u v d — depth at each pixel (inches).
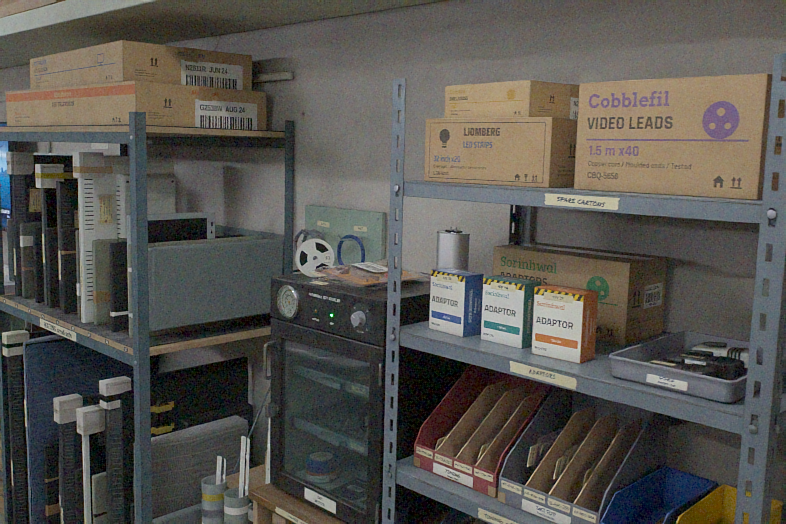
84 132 97.84
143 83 92.73
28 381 118.67
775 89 44.30
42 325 111.80
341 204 99.17
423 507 76.14
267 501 80.61
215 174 118.57
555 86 60.36
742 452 47.14
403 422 72.73
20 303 117.61
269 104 107.99
